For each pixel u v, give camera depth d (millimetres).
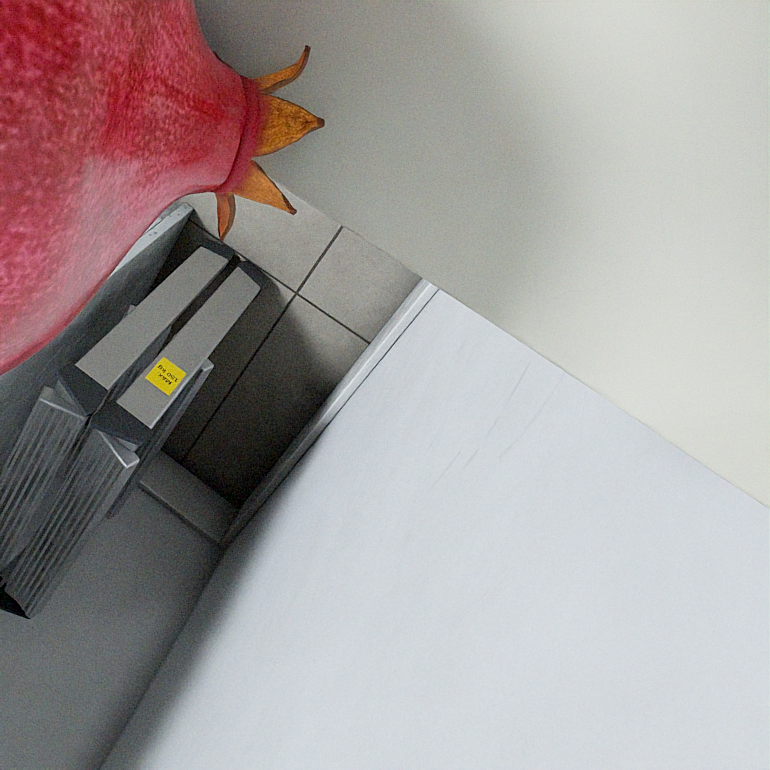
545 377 444
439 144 123
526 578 309
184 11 99
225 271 1227
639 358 120
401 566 462
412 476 567
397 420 732
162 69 95
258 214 1166
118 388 1081
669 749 191
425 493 513
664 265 114
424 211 128
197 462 1390
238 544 1202
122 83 83
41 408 845
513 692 259
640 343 119
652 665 208
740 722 180
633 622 225
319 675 461
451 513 443
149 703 954
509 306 127
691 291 113
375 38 122
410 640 374
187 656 944
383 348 1048
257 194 119
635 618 225
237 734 526
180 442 1393
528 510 351
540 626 273
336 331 1175
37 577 963
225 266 1187
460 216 125
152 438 1072
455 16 115
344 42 124
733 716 182
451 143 122
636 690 208
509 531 355
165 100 98
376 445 747
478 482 436
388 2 119
